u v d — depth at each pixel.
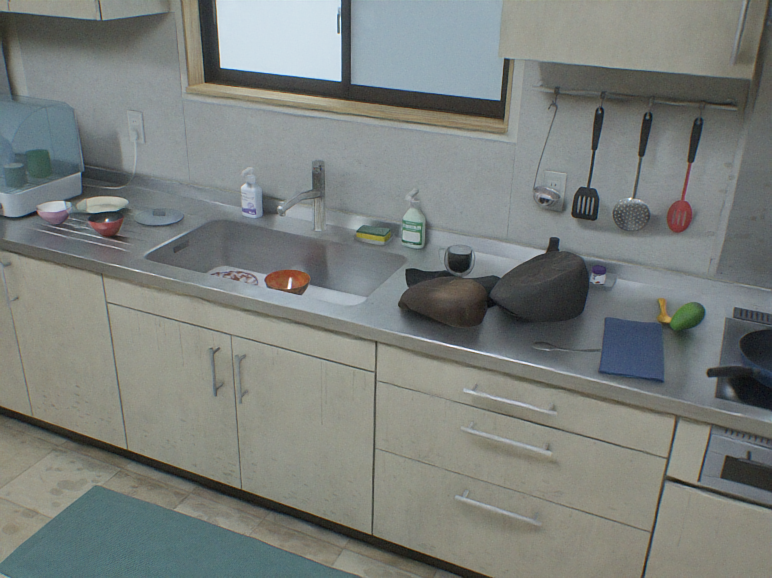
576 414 1.919
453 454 2.131
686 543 1.928
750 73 1.724
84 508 2.623
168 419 2.585
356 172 2.642
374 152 2.584
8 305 2.640
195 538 2.505
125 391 2.623
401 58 2.520
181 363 2.453
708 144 2.140
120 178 3.082
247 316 2.257
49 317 2.641
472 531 2.210
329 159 2.668
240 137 2.789
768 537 1.828
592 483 1.977
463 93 2.477
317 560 2.439
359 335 2.085
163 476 2.788
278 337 2.238
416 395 2.107
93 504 2.641
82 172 3.157
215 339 2.348
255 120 2.734
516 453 2.041
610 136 2.241
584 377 1.849
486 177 2.450
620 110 2.202
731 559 1.892
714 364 1.920
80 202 2.822
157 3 2.648
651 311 2.177
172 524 2.564
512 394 1.975
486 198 2.478
